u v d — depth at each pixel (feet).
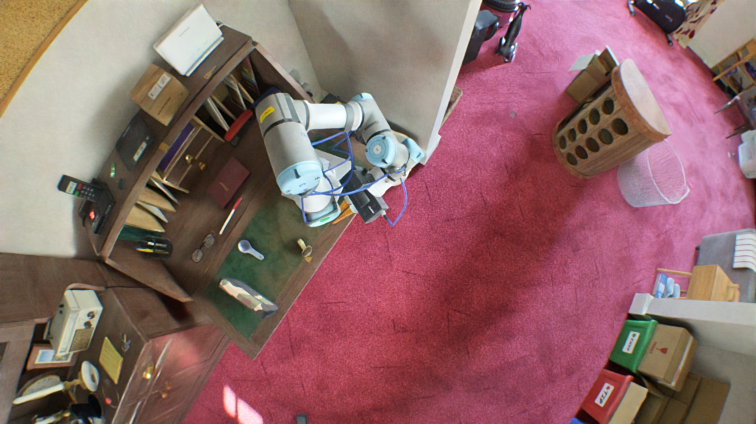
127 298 2.252
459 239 4.963
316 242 2.601
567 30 6.449
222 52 2.160
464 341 4.473
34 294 1.093
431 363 4.387
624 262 4.677
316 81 4.964
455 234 4.989
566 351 4.282
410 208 5.134
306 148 1.316
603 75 4.354
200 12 1.797
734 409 1.572
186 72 2.086
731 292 2.599
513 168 5.296
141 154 1.843
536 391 4.102
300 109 1.441
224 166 2.834
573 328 4.400
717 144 5.444
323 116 1.574
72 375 1.720
